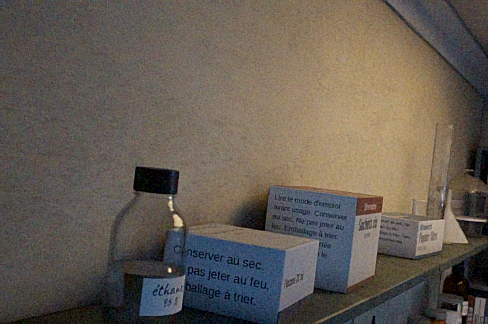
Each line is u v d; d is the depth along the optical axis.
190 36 0.816
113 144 0.706
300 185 1.178
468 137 2.712
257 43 0.975
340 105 1.319
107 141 0.697
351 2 1.313
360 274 0.970
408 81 1.768
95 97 0.673
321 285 0.930
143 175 0.588
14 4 0.569
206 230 0.781
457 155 2.532
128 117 0.724
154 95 0.762
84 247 0.682
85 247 0.684
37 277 0.627
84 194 0.674
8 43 0.568
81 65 0.650
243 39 0.936
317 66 1.190
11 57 0.572
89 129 0.670
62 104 0.633
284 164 1.107
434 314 1.938
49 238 0.636
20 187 0.597
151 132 0.765
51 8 0.607
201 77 0.848
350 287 0.925
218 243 0.719
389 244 1.403
